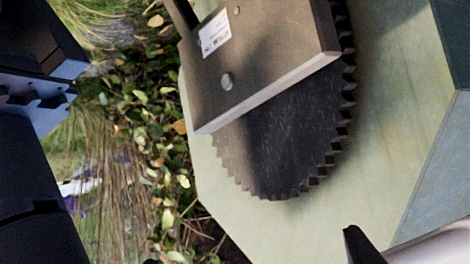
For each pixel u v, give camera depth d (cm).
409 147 67.1
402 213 68.0
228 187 97.1
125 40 257.4
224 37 82.0
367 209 72.4
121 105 269.0
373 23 71.1
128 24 243.3
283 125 81.2
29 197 28.3
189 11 93.2
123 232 329.9
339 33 72.1
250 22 77.1
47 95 31.7
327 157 75.0
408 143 67.2
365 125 72.4
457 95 62.7
